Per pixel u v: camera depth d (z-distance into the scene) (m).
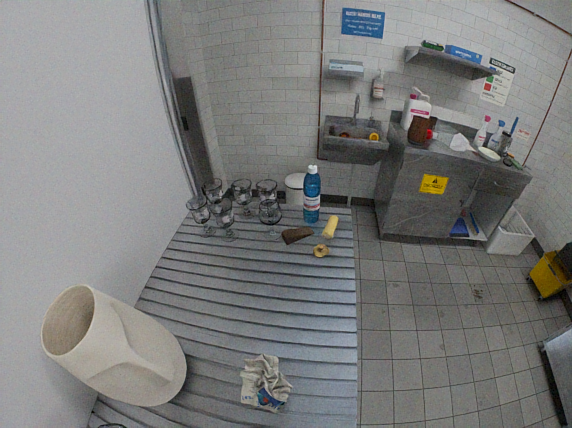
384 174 1.763
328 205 2.258
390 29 1.129
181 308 0.616
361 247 1.867
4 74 0.136
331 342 0.562
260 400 0.421
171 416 0.383
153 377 0.325
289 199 1.970
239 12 1.119
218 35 1.240
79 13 0.220
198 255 0.763
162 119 0.659
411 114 1.384
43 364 0.237
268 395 0.417
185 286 0.667
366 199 2.209
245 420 0.407
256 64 1.411
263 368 0.491
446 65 1.221
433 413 0.932
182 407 0.407
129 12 0.347
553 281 1.207
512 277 1.591
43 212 0.278
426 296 1.519
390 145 1.599
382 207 1.774
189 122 1.553
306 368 0.510
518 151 1.529
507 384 0.956
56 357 0.170
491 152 1.305
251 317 0.609
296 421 0.413
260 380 0.475
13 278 0.205
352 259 0.769
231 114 1.717
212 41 1.272
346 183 2.108
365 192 2.153
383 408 0.992
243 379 0.479
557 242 1.495
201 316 0.598
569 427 0.543
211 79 1.497
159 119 0.643
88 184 0.402
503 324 1.283
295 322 0.603
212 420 0.396
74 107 0.308
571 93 0.974
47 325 0.205
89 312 0.316
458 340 1.249
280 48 1.317
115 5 0.295
